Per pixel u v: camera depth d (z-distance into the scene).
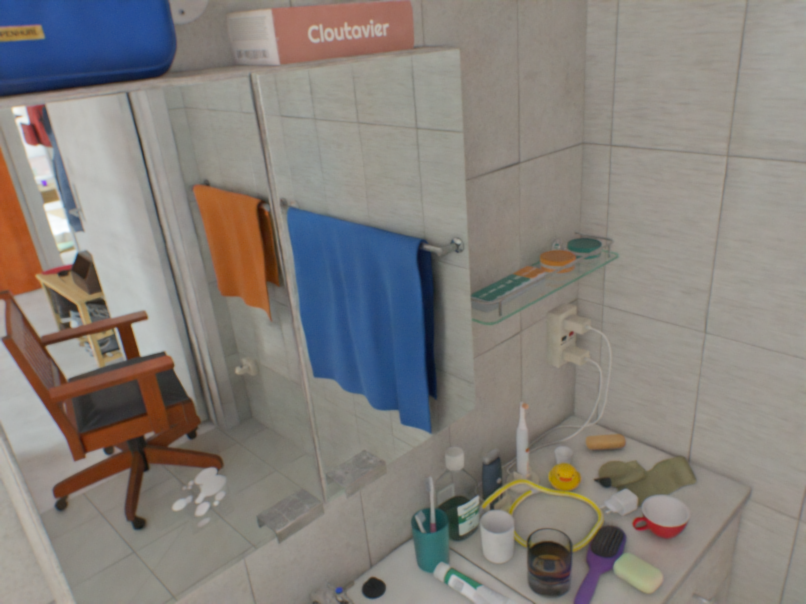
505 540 1.314
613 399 1.711
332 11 0.821
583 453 1.647
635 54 1.351
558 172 1.469
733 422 1.492
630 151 1.435
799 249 1.263
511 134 1.319
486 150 1.278
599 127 1.466
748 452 1.492
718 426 1.523
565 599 1.249
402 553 1.383
